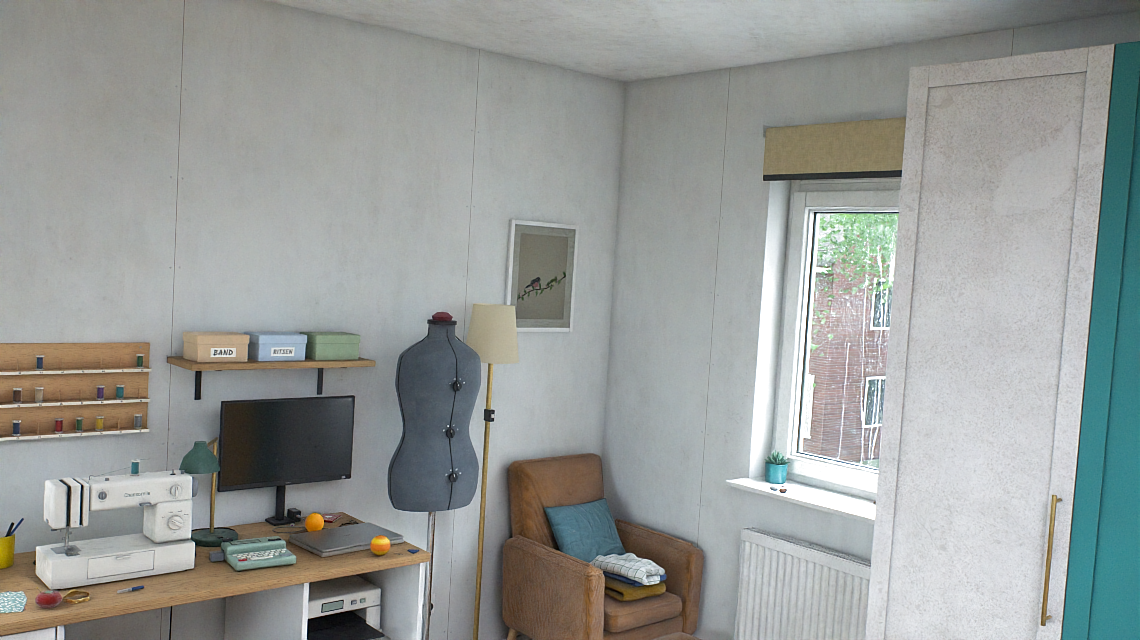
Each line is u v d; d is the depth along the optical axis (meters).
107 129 3.233
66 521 2.844
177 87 3.364
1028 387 2.607
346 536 3.436
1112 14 3.064
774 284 4.113
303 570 3.126
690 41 3.765
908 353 2.866
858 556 3.719
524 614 4.137
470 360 3.795
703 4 3.233
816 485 4.016
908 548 2.861
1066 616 2.522
